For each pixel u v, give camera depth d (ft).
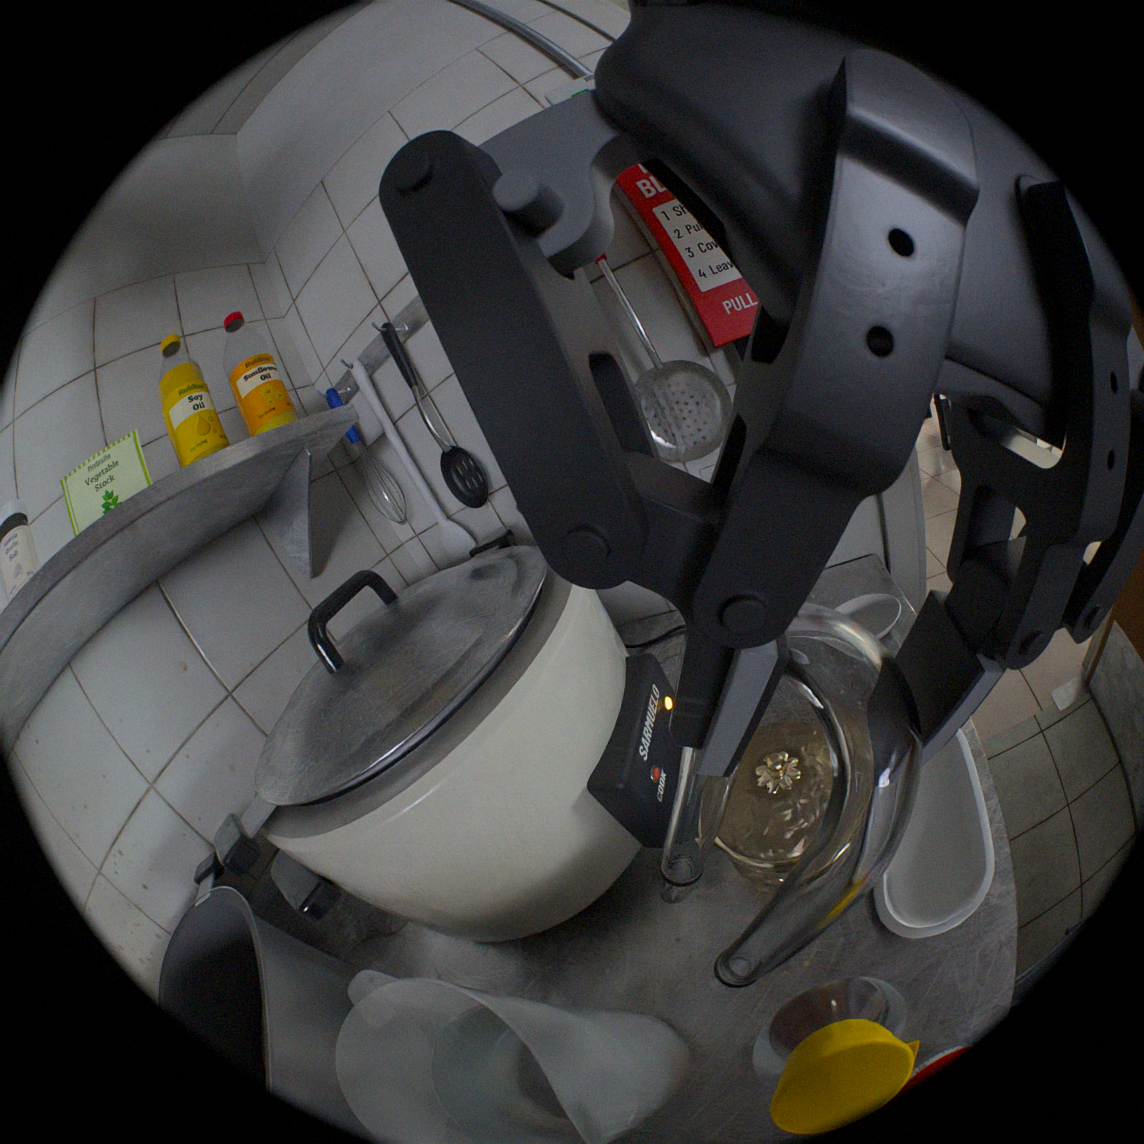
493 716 0.590
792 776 0.569
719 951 0.550
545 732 0.647
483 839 0.553
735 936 0.570
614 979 0.569
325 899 0.467
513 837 0.587
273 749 0.725
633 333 1.363
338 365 1.763
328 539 1.845
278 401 1.142
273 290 1.528
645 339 1.207
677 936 0.635
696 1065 0.256
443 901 0.546
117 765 0.466
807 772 0.567
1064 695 1.484
